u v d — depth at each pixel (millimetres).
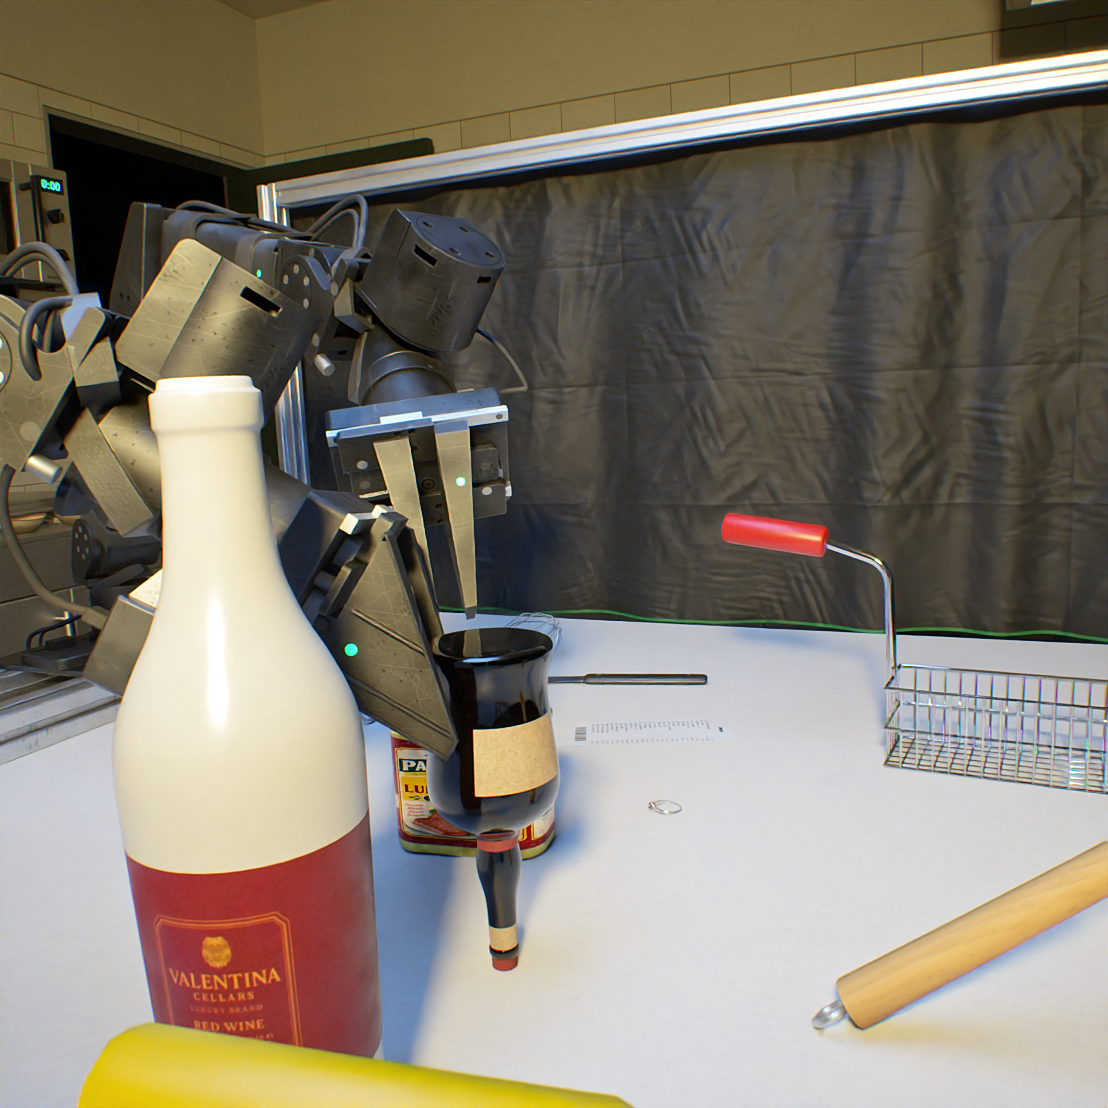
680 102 3211
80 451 406
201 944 292
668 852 577
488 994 443
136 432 411
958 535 1057
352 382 603
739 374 1107
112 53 3155
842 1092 368
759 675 938
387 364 571
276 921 294
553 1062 394
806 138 1044
